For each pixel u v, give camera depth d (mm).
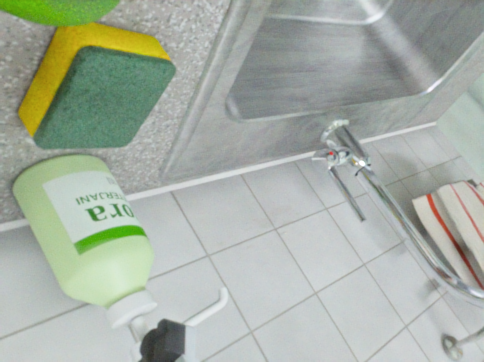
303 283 553
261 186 614
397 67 799
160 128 433
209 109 448
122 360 407
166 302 455
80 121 322
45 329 394
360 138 786
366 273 619
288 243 578
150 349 191
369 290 603
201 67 394
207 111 449
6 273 405
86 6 202
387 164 810
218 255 515
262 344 480
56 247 359
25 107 321
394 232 704
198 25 354
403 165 836
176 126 444
